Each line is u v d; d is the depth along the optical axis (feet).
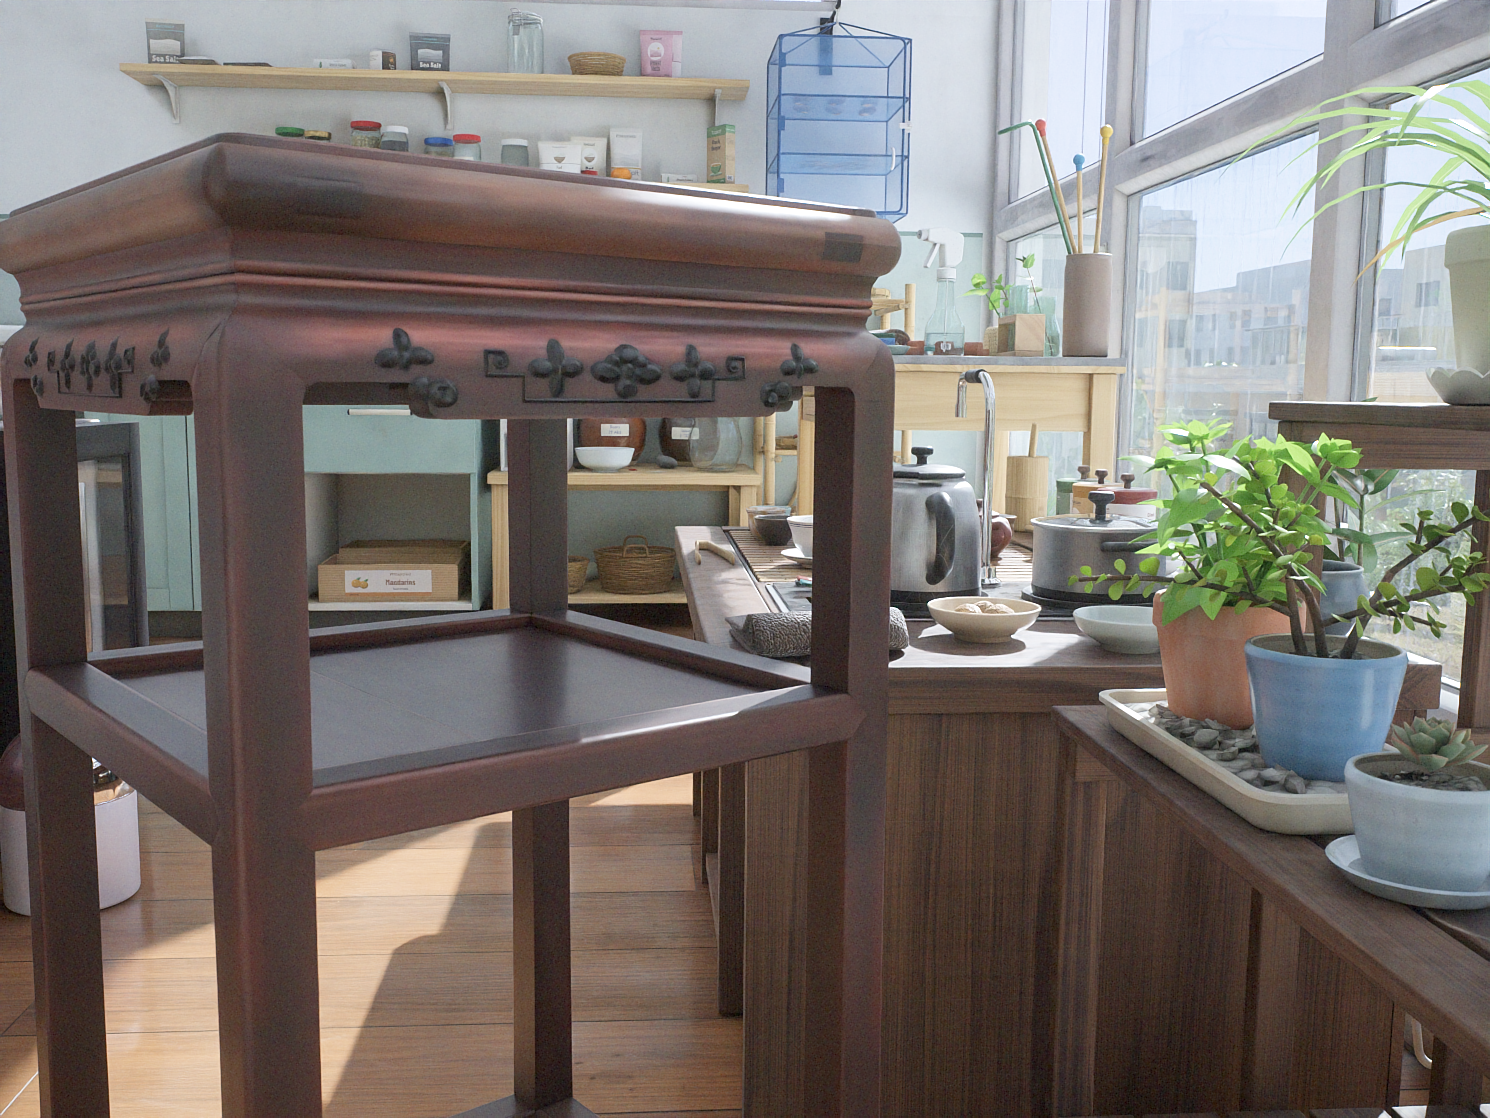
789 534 6.611
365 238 2.045
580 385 2.268
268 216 1.929
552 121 14.115
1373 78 7.044
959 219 14.547
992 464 5.137
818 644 2.789
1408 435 3.473
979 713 3.861
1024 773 3.893
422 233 2.082
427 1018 5.172
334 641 3.306
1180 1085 4.047
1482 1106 3.766
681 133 14.226
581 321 2.301
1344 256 7.405
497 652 3.286
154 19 13.545
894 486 4.678
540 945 3.767
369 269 2.061
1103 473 6.158
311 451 12.455
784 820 3.857
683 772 2.487
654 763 2.444
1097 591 4.667
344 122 13.965
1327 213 7.509
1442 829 2.205
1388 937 2.115
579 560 13.638
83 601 2.944
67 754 2.955
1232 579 3.001
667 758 2.461
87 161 13.828
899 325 14.638
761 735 2.596
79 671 2.856
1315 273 7.642
